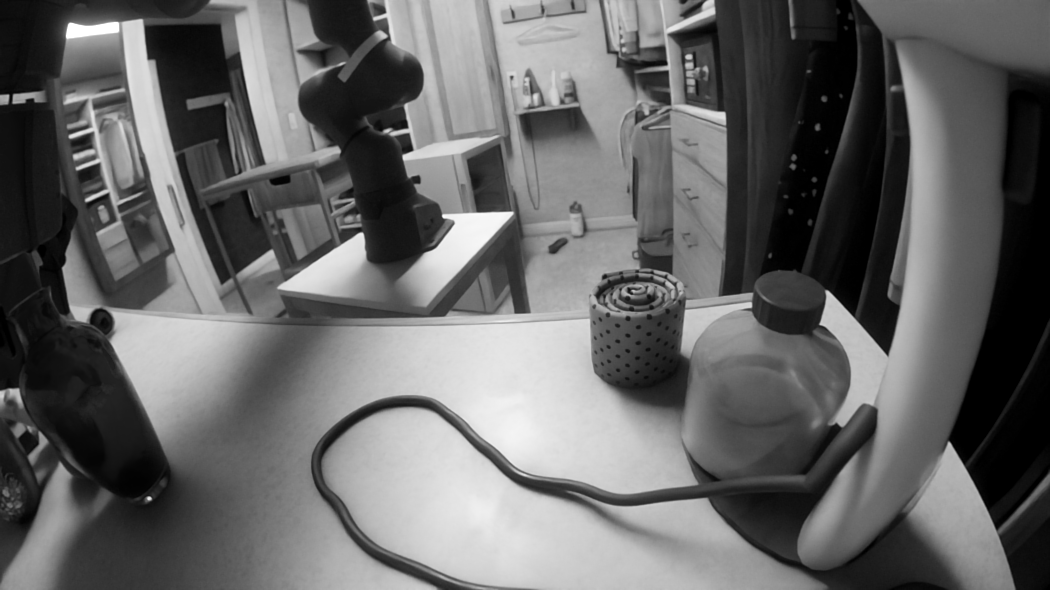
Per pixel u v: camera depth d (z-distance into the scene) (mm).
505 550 146
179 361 326
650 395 226
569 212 2778
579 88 2410
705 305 302
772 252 575
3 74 62
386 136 675
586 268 2271
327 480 192
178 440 214
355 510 172
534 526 157
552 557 139
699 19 913
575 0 2153
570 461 192
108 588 69
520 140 2528
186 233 1461
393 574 135
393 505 175
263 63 1930
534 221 2846
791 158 507
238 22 1774
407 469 200
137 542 115
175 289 1334
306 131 2410
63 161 727
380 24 2216
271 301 2512
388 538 155
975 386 143
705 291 1182
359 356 315
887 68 226
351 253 793
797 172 511
